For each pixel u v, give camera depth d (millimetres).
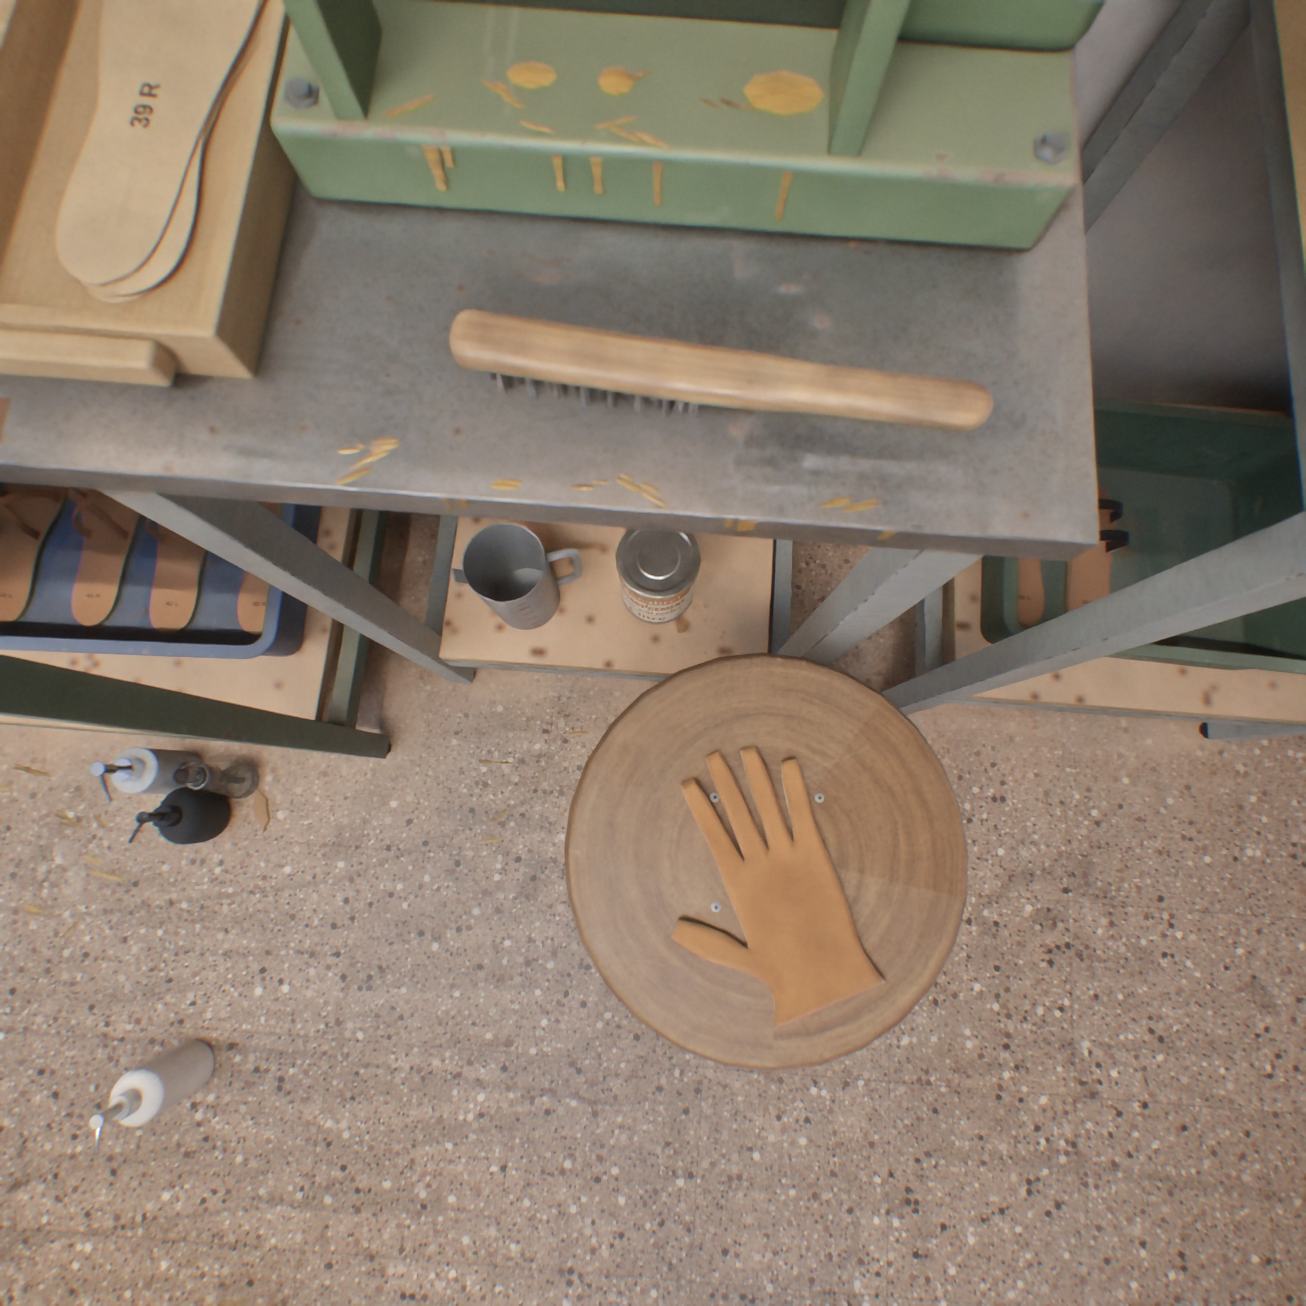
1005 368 353
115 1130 1044
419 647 887
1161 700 961
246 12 376
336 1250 1017
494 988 1087
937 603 1007
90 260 346
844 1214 1033
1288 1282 1022
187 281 352
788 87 328
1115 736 1172
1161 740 1172
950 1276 1019
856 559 1227
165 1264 1012
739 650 969
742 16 333
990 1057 1076
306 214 366
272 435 342
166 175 356
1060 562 993
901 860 530
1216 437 939
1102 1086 1070
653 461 342
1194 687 965
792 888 518
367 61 320
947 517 338
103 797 1136
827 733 547
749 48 334
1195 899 1123
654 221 362
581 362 314
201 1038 1069
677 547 856
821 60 333
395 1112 1053
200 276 352
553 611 958
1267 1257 1028
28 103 359
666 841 531
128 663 977
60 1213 1023
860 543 358
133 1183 1031
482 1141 1046
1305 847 1141
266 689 972
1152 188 749
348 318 355
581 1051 1071
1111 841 1139
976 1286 1017
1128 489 1015
